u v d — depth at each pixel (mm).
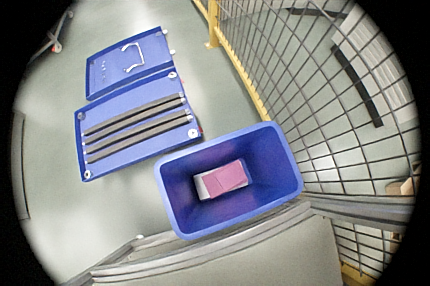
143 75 878
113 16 1039
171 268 335
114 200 751
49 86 898
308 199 380
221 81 886
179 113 688
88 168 665
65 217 719
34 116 847
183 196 520
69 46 982
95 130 677
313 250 334
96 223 723
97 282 322
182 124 691
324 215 318
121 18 1025
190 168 591
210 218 440
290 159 398
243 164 792
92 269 333
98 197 751
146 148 687
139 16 1020
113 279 321
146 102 730
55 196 740
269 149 491
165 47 928
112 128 673
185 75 892
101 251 693
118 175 777
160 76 744
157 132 671
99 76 889
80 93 874
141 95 738
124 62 907
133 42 944
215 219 413
